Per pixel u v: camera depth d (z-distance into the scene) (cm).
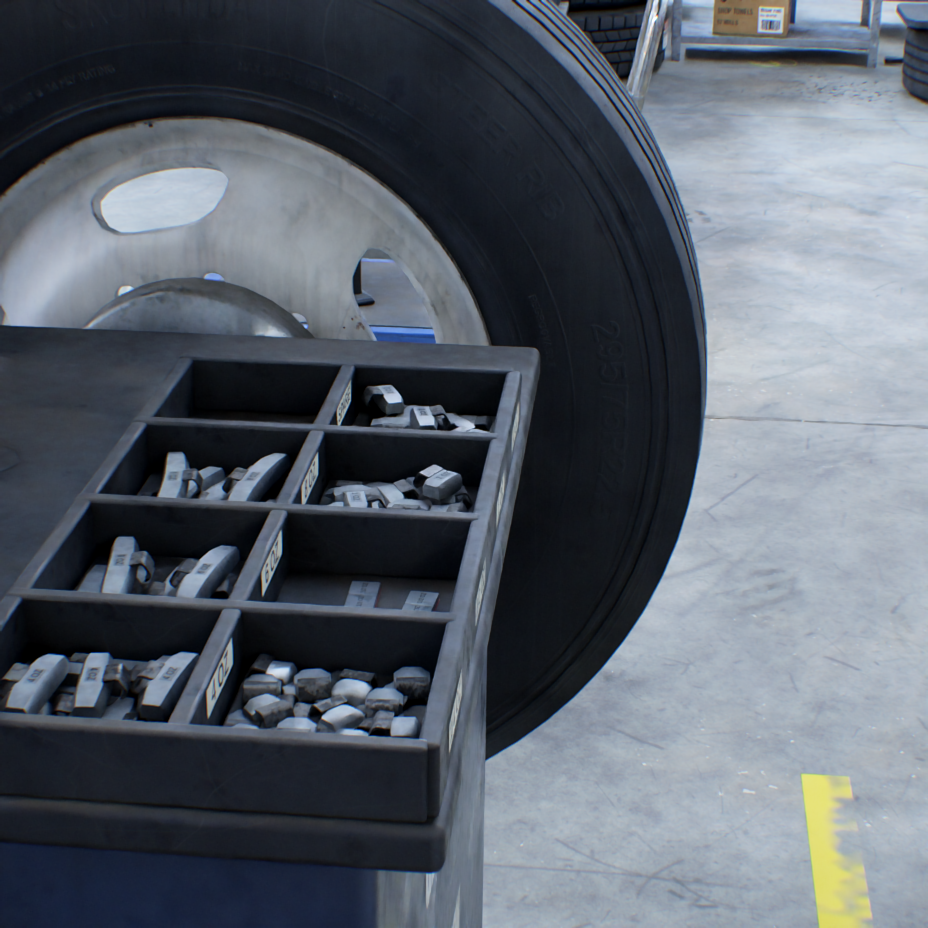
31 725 94.0
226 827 94.6
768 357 441.9
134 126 180.5
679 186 594.7
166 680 100.6
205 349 161.1
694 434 186.9
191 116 179.8
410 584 119.2
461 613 105.9
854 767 272.9
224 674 102.0
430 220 181.1
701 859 251.0
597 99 176.1
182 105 178.7
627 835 256.1
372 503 128.0
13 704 98.5
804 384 424.8
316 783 93.5
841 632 312.4
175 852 95.6
